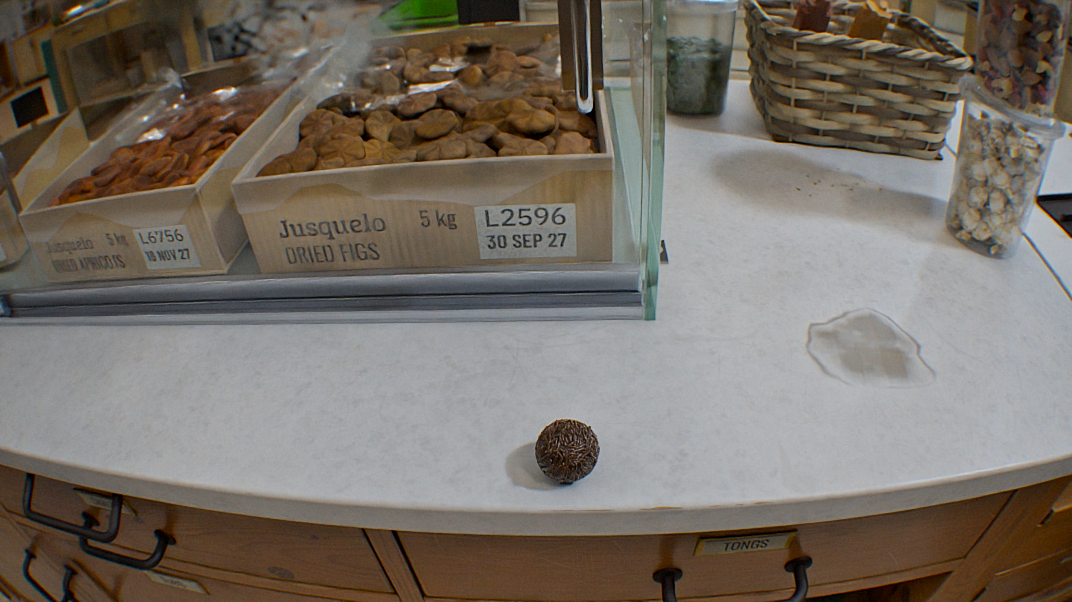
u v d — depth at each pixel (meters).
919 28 0.641
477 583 0.454
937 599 0.490
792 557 0.417
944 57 0.518
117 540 0.497
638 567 0.426
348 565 0.453
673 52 0.655
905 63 0.538
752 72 0.711
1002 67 0.373
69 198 0.515
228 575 0.498
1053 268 0.450
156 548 0.453
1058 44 0.326
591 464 0.327
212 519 0.433
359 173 0.432
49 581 0.687
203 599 0.573
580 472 0.324
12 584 0.793
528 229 0.456
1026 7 0.324
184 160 0.548
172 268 0.505
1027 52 0.345
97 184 0.553
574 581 0.443
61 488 0.450
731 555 0.414
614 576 0.436
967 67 0.519
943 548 0.421
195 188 0.452
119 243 0.491
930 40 0.622
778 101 0.617
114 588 0.619
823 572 0.435
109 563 0.544
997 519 0.396
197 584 0.524
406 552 0.431
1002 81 0.383
